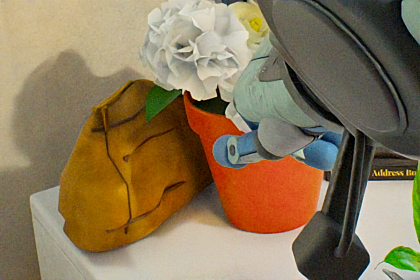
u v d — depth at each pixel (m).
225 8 0.613
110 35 1.007
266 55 0.368
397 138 0.214
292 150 0.359
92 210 0.735
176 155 0.792
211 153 0.753
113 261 0.737
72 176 0.742
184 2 0.701
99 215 0.733
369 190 0.830
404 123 0.200
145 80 0.825
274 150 0.364
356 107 0.214
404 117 0.197
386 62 0.185
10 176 0.973
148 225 0.757
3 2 0.929
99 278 0.715
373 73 0.191
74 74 0.992
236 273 0.701
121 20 1.011
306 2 0.199
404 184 0.837
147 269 0.719
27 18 0.947
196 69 0.602
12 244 0.991
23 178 0.982
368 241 0.734
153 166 0.779
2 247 0.984
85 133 0.743
